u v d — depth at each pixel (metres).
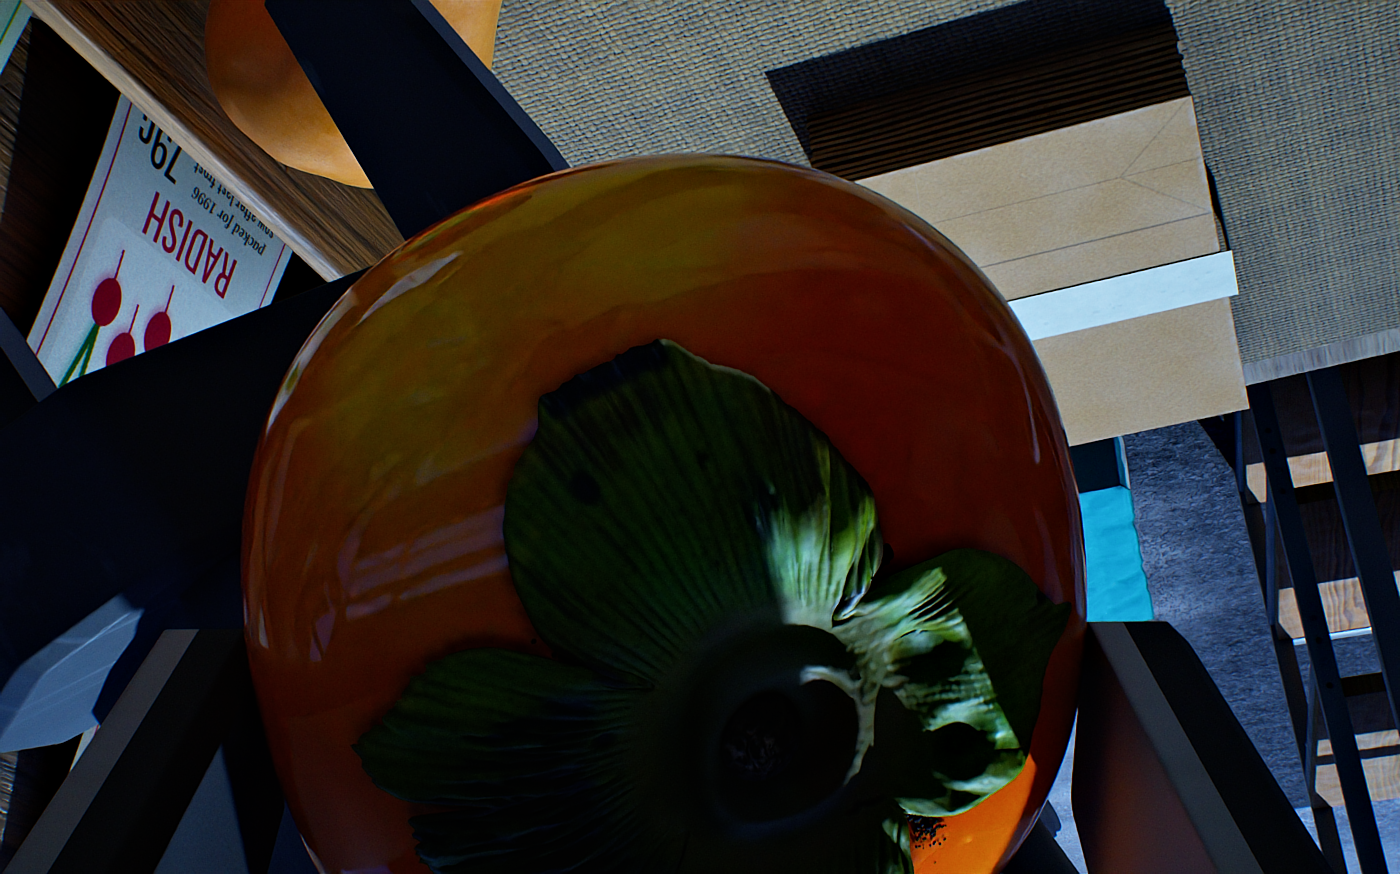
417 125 0.283
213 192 0.523
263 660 0.152
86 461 0.205
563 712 0.141
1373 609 1.445
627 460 0.138
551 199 0.151
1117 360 0.656
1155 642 0.167
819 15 0.525
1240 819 0.137
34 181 0.477
